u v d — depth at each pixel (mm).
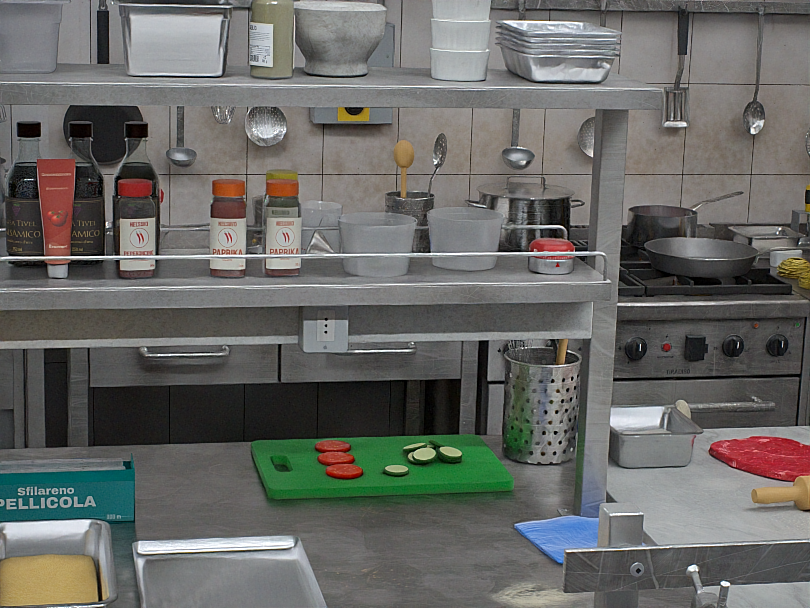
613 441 3074
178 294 2481
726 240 4664
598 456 2758
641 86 2546
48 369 4814
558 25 2711
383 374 4273
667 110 4933
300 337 2592
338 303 2528
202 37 2451
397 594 2475
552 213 4650
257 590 2468
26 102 2362
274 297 2508
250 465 3007
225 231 2519
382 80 2516
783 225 5106
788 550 1227
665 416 3191
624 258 4998
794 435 3275
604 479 2769
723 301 4364
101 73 2491
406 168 4601
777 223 5102
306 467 2948
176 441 4929
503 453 3099
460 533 2719
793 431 3300
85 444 4166
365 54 2539
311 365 4233
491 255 2560
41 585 2413
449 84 2491
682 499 2905
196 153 4674
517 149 4888
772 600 2495
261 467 2942
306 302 2519
